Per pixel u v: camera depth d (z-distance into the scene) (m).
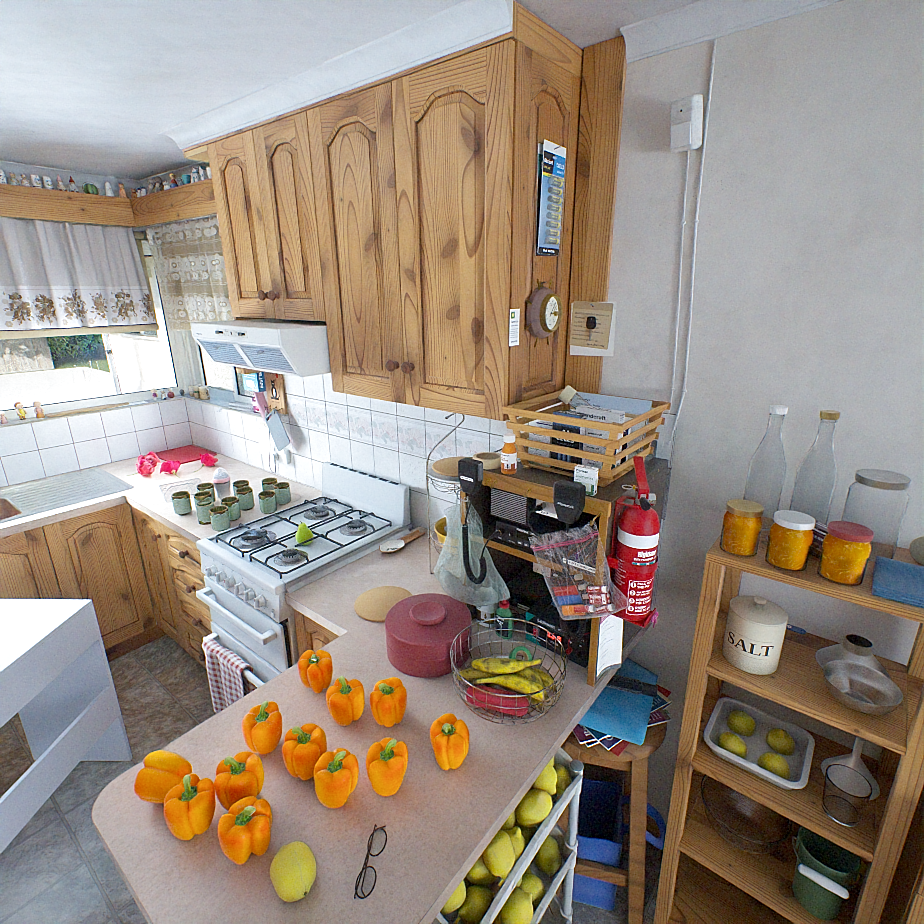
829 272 1.139
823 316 1.164
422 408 2.009
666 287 1.352
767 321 1.232
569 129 1.349
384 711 1.157
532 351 1.416
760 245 1.204
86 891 1.711
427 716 1.224
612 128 1.322
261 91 1.573
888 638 1.242
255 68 1.427
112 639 2.676
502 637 1.486
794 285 1.183
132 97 1.641
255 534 2.041
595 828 1.802
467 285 1.343
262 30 1.221
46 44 1.297
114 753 2.151
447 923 1.009
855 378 1.156
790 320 1.204
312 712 1.240
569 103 1.327
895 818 1.043
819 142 1.098
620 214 1.379
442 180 1.312
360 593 1.718
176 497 2.299
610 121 1.321
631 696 1.475
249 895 0.874
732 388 1.314
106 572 2.593
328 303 1.706
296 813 1.005
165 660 2.744
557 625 1.387
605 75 1.303
